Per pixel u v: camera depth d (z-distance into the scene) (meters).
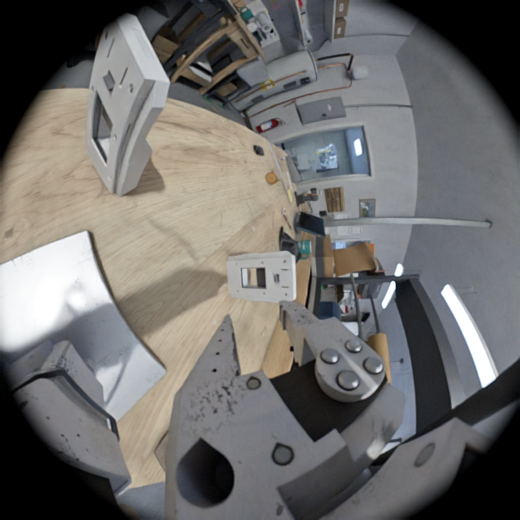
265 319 0.369
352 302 3.234
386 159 1.164
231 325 0.075
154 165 0.097
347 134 2.390
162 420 0.064
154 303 0.112
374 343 0.503
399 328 1.924
